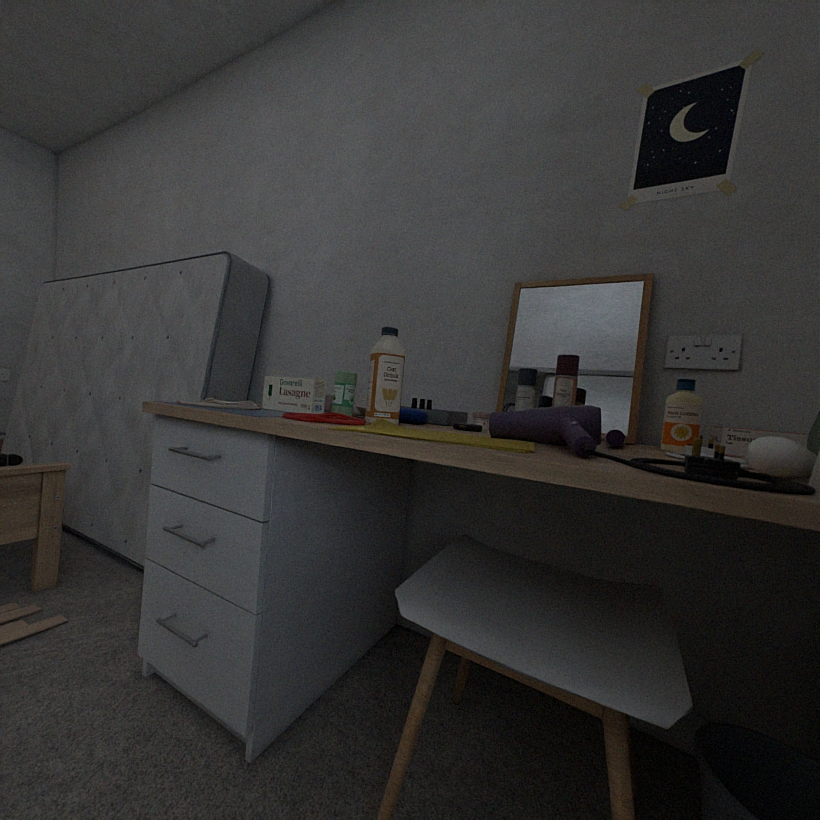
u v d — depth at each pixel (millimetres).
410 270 1352
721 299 926
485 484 1211
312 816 726
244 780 779
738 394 909
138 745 836
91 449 1819
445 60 1293
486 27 1224
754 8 911
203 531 873
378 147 1425
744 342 905
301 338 1607
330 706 969
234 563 818
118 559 1640
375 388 867
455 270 1267
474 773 833
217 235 1898
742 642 905
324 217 1552
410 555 1341
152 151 2194
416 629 1308
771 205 887
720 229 929
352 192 1483
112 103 2225
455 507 1260
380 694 1022
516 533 1161
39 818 700
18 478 1298
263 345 1722
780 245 878
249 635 792
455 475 1261
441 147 1297
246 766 806
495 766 853
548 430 688
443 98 1295
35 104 2317
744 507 385
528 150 1154
